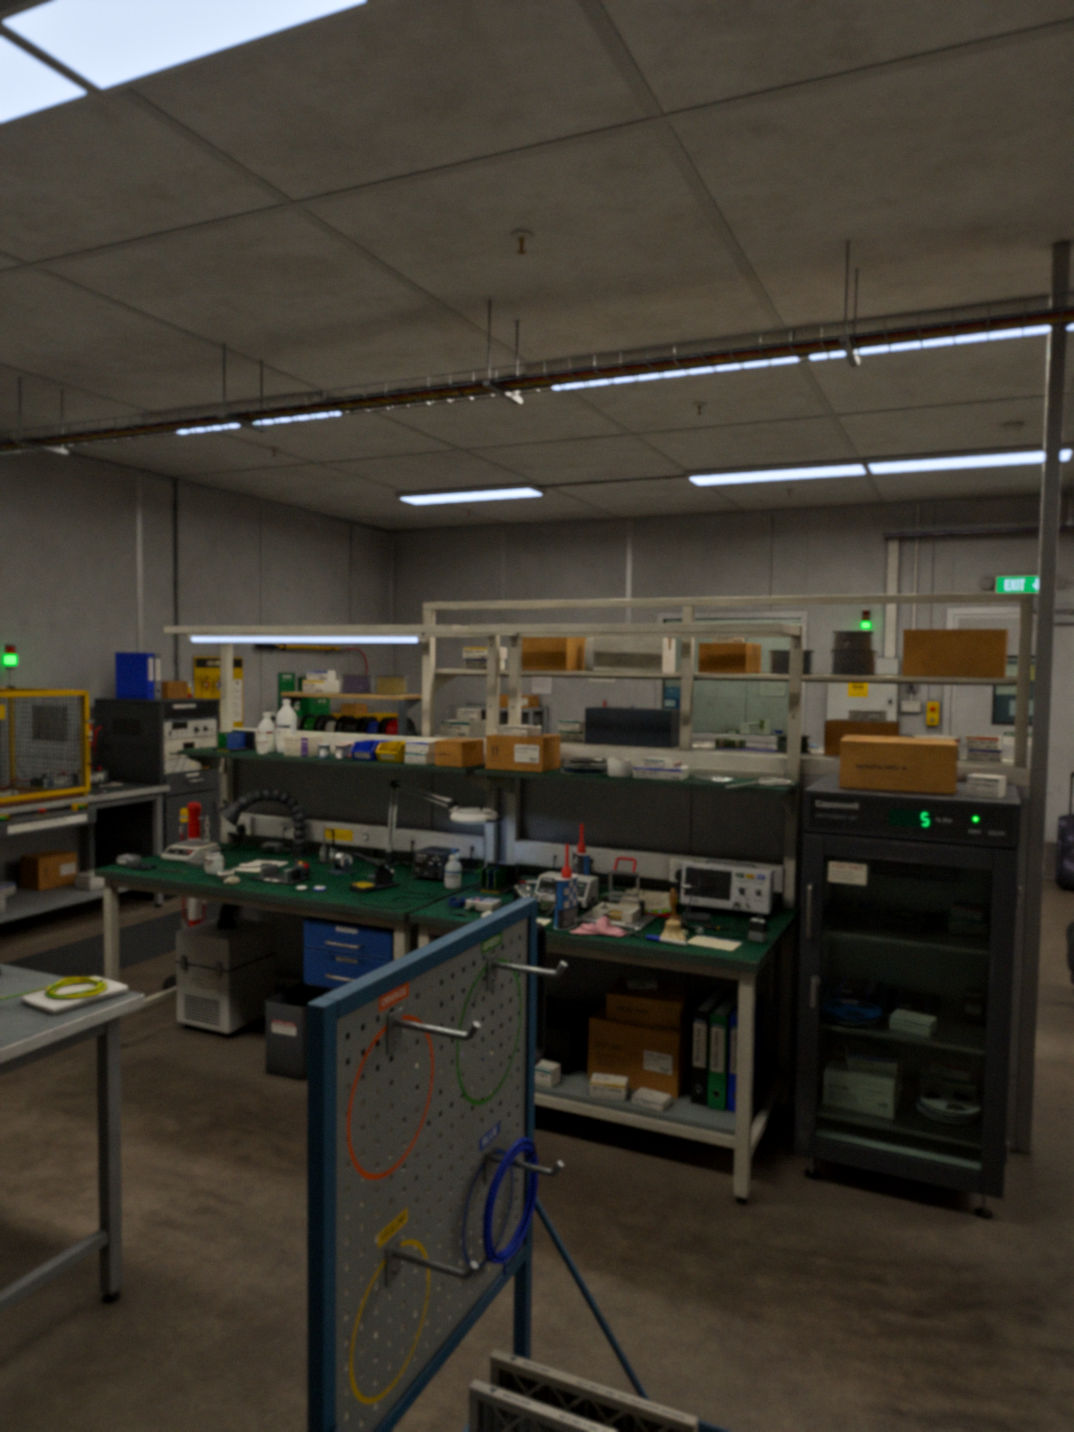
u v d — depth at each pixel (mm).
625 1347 2303
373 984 1430
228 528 7834
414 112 2419
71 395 5054
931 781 2947
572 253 3232
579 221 2999
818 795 2964
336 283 3515
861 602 3460
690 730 3757
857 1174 3108
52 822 5409
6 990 2448
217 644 7769
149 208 2952
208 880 3797
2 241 3200
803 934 3002
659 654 3864
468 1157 1742
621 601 3840
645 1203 2923
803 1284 2548
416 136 2529
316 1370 1357
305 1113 3476
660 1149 3251
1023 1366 2258
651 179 2735
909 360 4297
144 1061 3908
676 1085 3245
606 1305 2453
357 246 3195
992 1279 2580
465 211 2944
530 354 4286
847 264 3110
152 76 2207
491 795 3983
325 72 2261
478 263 3323
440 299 3656
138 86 2326
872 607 8041
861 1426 2072
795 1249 2701
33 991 2358
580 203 2883
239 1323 2368
